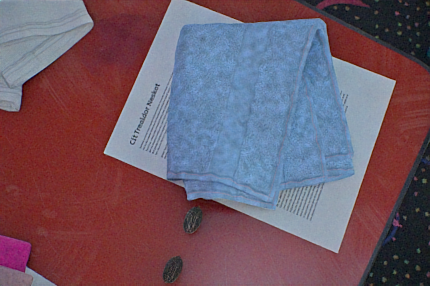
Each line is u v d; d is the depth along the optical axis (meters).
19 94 0.873
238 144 0.813
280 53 0.845
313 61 0.856
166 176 0.843
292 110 0.829
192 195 0.801
